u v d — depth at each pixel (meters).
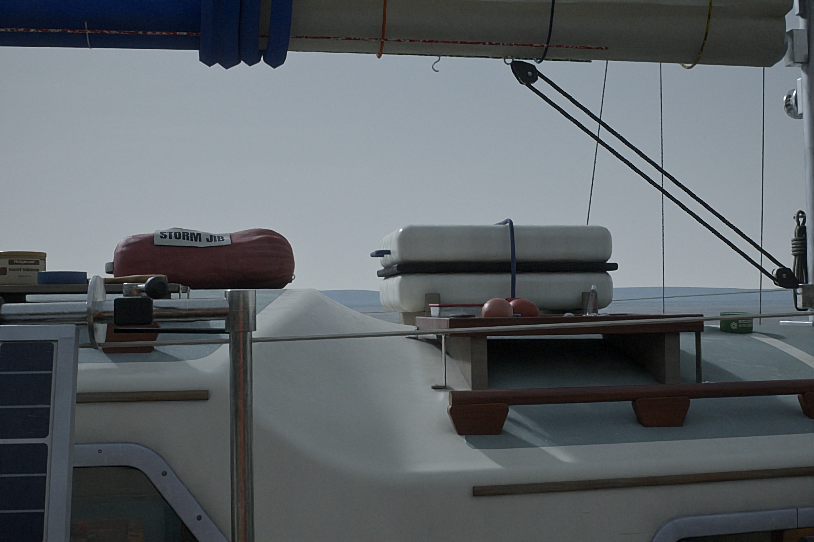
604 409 1.738
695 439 1.653
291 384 1.588
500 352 2.019
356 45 2.400
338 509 1.452
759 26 2.526
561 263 2.558
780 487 1.602
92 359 1.513
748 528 1.569
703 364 1.992
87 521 1.400
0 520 0.879
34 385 0.920
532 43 2.456
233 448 0.992
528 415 1.697
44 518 0.884
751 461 1.603
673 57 2.541
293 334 1.742
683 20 2.491
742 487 1.588
